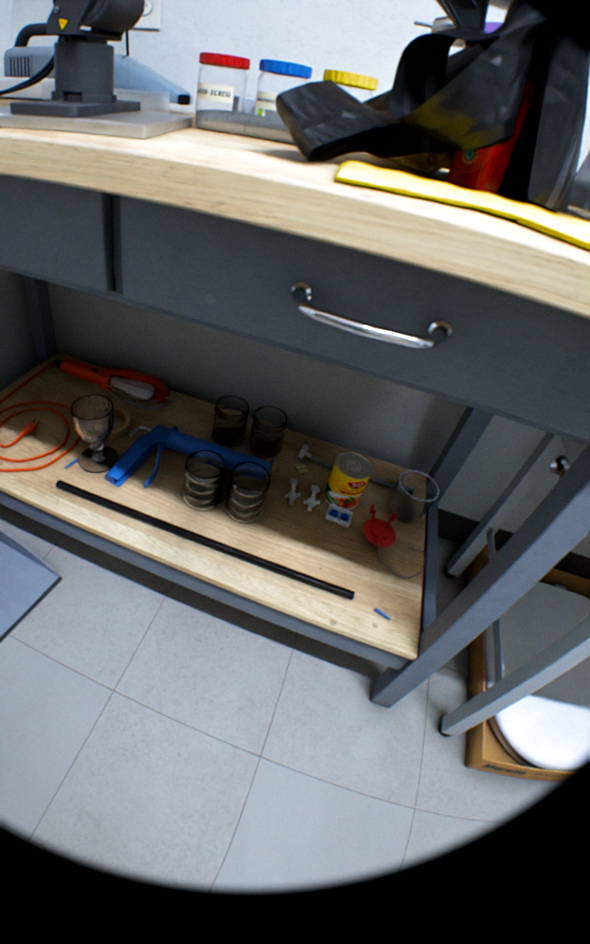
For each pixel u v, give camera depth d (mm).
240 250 389
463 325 358
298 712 794
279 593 737
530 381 364
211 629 906
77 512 809
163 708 768
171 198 325
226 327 440
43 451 917
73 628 861
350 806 668
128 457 895
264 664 862
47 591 914
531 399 372
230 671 842
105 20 360
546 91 303
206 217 382
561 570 1112
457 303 350
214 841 604
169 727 743
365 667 880
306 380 1056
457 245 277
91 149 322
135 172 322
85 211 418
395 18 605
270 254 381
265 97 597
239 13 671
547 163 329
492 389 380
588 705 777
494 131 326
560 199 367
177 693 794
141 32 734
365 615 724
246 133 497
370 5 605
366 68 663
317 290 385
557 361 346
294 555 802
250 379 1112
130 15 378
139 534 791
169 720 753
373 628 706
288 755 730
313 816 651
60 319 1221
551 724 747
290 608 718
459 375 384
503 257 270
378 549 821
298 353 444
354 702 820
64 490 845
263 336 431
